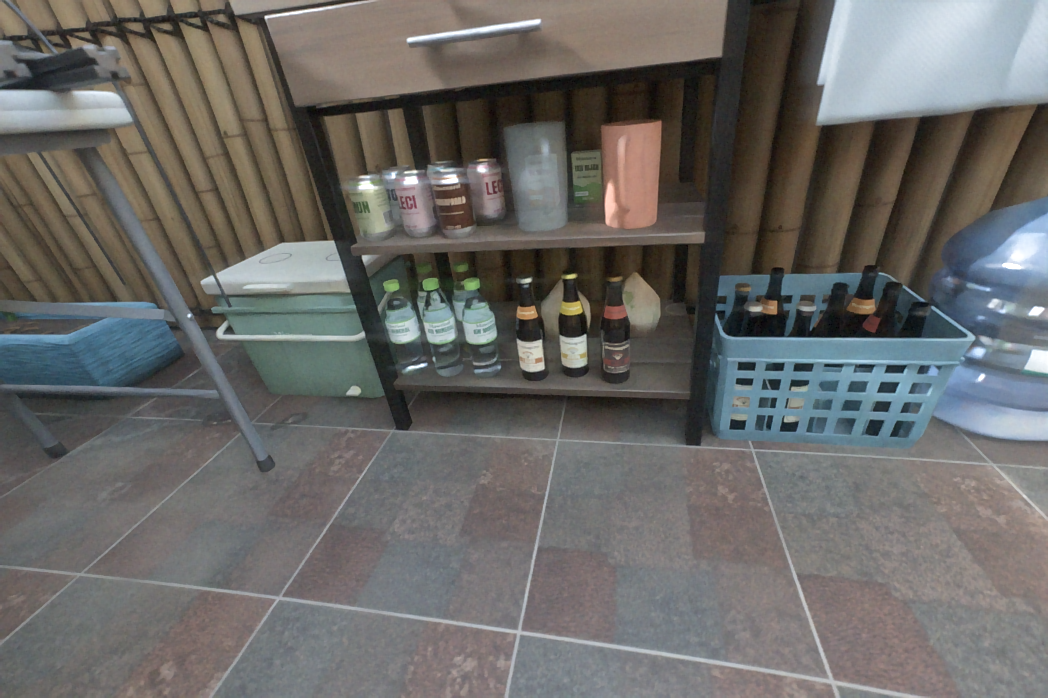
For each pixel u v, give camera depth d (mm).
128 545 837
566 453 933
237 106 1214
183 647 664
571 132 1113
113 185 680
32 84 572
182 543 827
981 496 753
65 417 1247
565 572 703
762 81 968
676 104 1021
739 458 874
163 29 1142
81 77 509
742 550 706
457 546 763
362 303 884
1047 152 950
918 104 505
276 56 678
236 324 1118
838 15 496
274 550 792
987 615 600
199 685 618
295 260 1135
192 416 1188
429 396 1162
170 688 619
